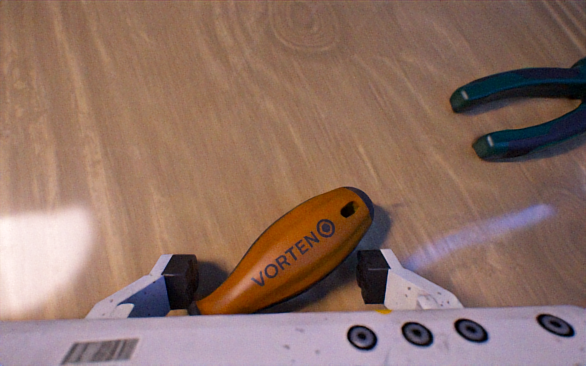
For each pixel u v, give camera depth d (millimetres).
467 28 225
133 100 174
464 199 177
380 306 152
